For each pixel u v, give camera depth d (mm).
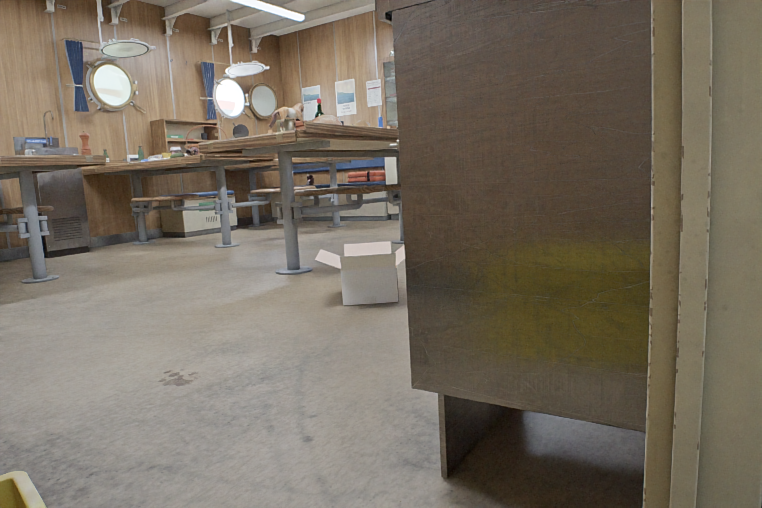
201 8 5641
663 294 491
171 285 2782
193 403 1241
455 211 794
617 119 652
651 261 493
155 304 2341
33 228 3127
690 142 449
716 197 455
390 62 5925
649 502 526
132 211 4999
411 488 855
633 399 693
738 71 431
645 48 622
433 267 829
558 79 683
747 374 462
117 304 2384
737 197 446
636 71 632
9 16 4268
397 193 3976
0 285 3090
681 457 492
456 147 777
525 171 726
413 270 850
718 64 439
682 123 451
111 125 5074
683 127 451
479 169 762
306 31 6676
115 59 5002
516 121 722
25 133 4424
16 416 1206
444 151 788
